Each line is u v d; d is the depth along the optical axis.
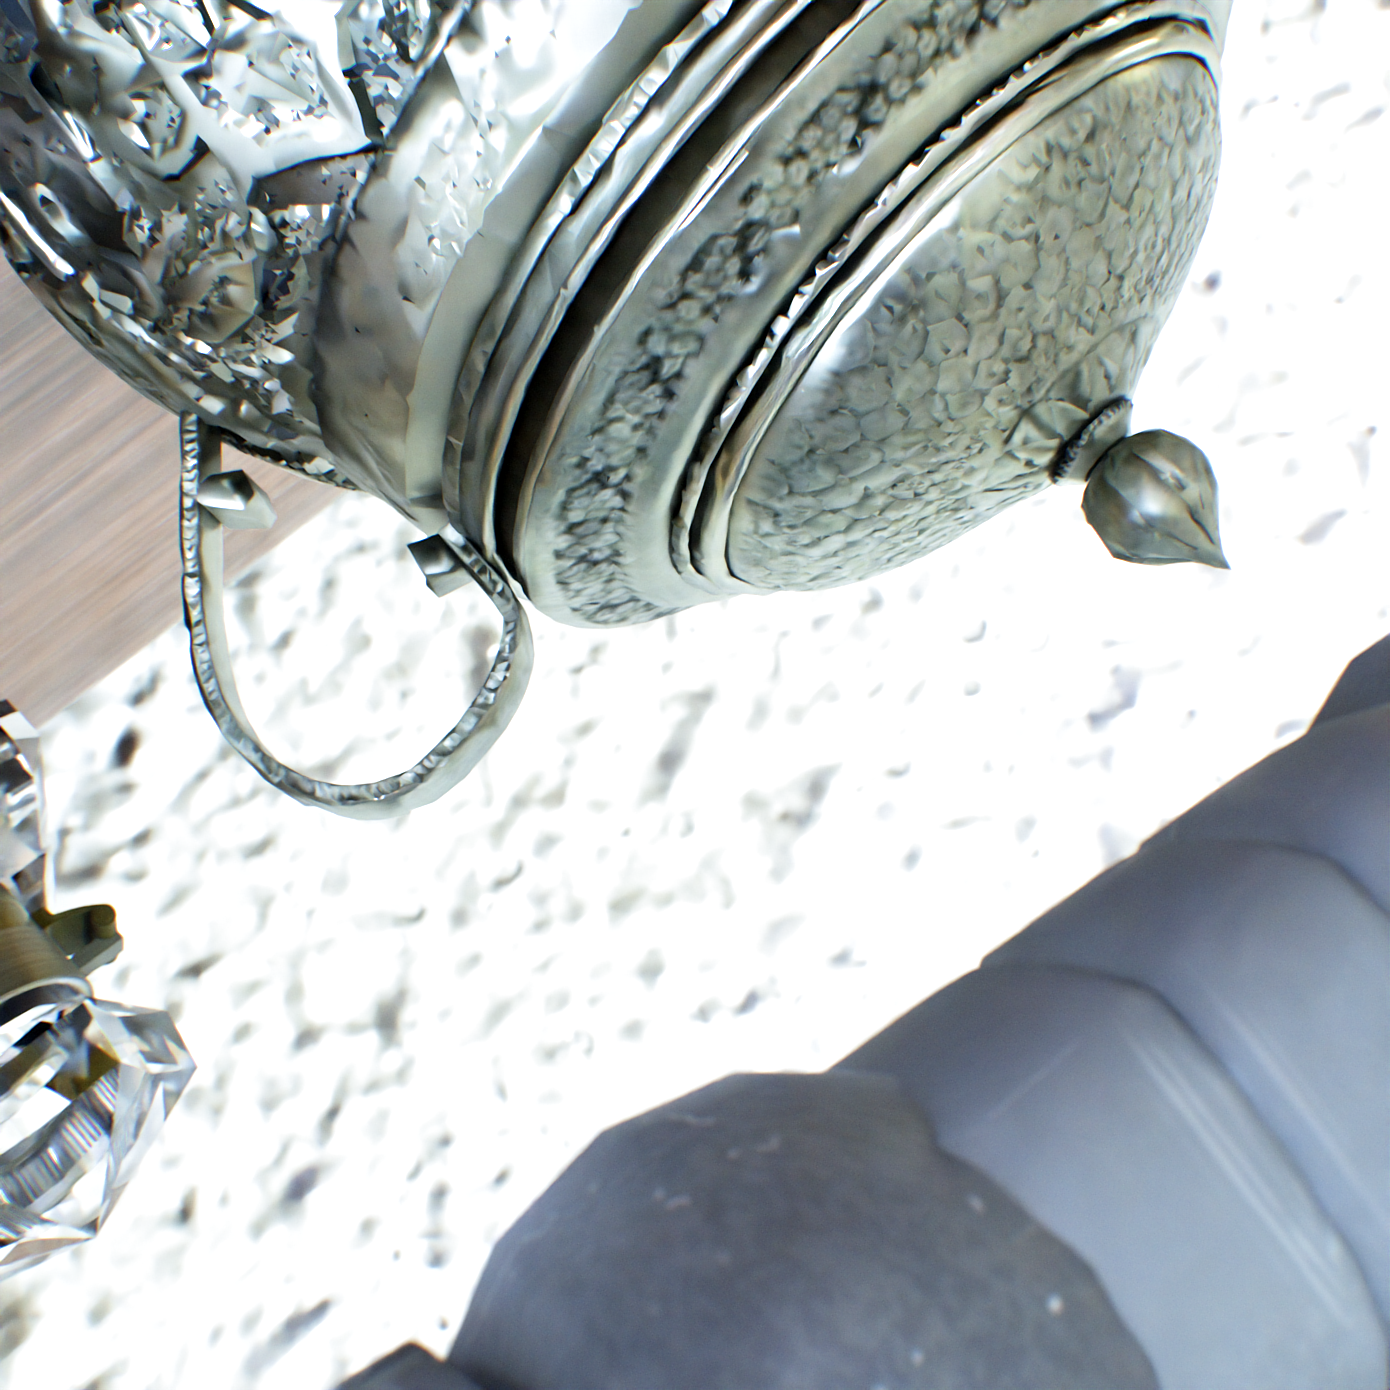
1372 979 0.077
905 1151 0.074
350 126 0.207
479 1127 0.396
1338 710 0.095
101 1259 0.387
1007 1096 0.075
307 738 0.419
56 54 0.215
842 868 0.414
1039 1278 0.072
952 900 0.413
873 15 0.198
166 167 0.214
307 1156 0.394
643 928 0.409
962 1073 0.077
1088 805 0.420
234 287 0.220
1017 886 0.414
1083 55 0.212
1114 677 0.429
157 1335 0.383
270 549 0.408
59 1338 0.382
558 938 0.408
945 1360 0.070
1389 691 0.092
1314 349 0.454
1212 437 0.446
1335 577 0.437
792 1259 0.071
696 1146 0.075
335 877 0.410
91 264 0.229
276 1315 0.385
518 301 0.209
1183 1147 0.075
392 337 0.216
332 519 0.434
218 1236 0.389
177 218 0.217
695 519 0.226
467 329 0.214
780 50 0.200
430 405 0.220
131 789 0.415
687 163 0.201
